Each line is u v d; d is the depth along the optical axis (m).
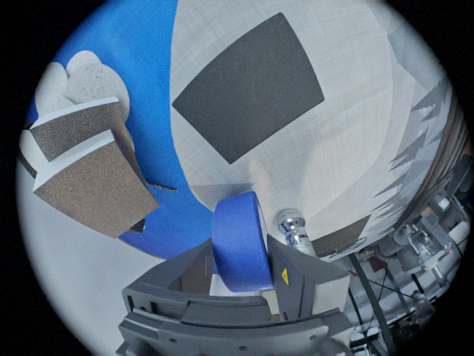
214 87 0.068
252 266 0.083
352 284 6.708
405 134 0.115
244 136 0.092
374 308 1.360
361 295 5.774
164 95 0.088
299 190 0.176
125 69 0.066
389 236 1.436
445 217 0.141
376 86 0.082
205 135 0.089
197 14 0.050
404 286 4.032
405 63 0.056
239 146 0.097
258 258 0.083
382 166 0.155
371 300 1.511
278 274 0.075
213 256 0.096
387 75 0.072
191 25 0.055
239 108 0.078
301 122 0.113
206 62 0.076
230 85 0.068
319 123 0.113
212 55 0.073
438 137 0.108
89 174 0.056
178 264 0.054
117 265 0.239
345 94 0.093
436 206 0.179
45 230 0.104
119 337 0.124
